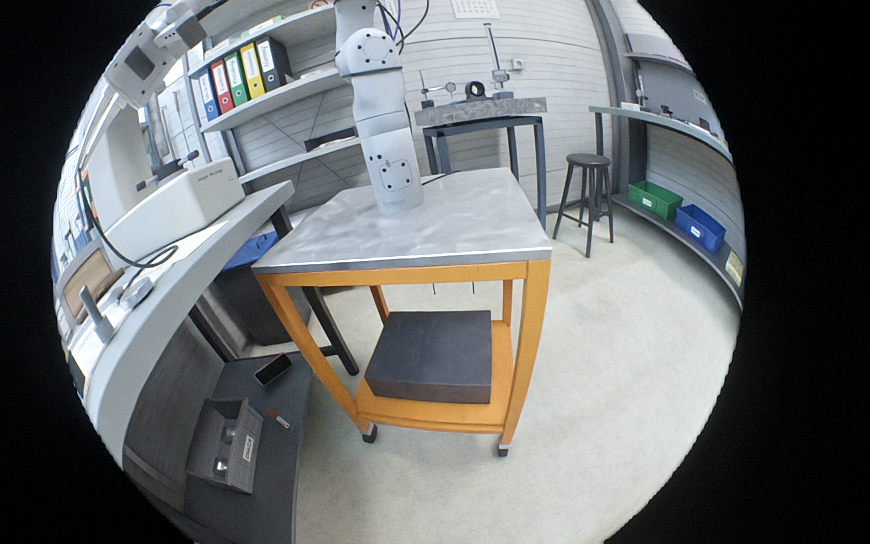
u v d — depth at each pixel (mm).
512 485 519
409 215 443
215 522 316
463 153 1613
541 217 1353
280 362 857
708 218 759
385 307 932
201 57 1029
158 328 190
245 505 410
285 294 464
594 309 985
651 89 987
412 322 788
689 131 521
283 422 662
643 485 261
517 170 1533
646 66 901
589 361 786
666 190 1153
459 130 1103
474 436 701
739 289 325
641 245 1229
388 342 738
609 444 489
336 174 1574
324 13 860
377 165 430
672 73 638
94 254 360
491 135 1564
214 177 497
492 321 840
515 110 1047
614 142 1578
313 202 1679
